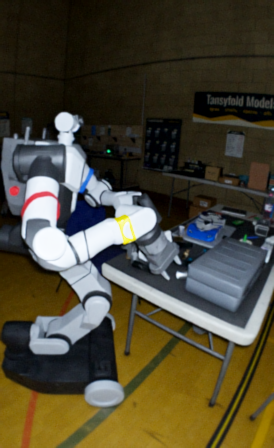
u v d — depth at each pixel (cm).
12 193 78.7
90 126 567.5
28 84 516.3
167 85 417.8
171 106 425.2
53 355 117.9
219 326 73.3
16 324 113.0
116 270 102.6
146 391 117.3
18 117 526.0
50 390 104.7
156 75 425.6
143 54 428.9
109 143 541.9
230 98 353.7
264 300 85.2
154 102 445.0
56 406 103.2
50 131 609.9
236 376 125.5
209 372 129.7
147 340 155.0
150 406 108.3
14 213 85.7
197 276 85.4
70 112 605.7
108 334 134.8
